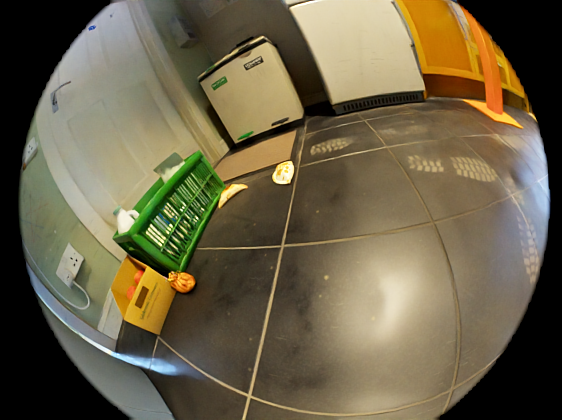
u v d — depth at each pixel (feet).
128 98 1.645
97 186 1.283
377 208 0.984
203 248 1.427
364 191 1.141
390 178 1.113
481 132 0.839
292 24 2.673
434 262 0.565
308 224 1.142
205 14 2.265
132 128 1.849
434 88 1.878
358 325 0.555
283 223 1.251
